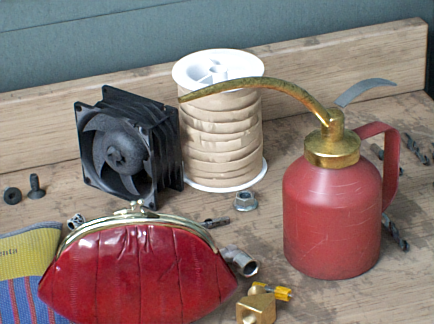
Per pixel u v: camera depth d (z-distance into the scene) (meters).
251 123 0.921
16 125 0.958
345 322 0.793
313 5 1.028
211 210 0.918
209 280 0.767
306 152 0.806
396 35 1.034
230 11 1.004
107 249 0.747
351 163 0.800
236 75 0.919
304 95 0.762
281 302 0.815
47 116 0.963
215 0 0.993
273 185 0.946
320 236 0.811
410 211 0.905
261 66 0.921
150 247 0.749
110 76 0.976
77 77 0.989
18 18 0.945
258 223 0.900
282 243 0.876
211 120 0.907
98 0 0.960
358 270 0.832
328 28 1.045
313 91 1.036
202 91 0.697
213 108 0.900
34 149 0.975
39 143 0.974
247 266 0.846
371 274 0.838
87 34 0.971
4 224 0.913
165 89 0.986
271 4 1.013
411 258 0.853
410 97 1.065
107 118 0.920
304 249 0.825
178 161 0.924
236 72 0.917
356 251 0.821
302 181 0.808
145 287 0.760
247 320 0.791
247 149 0.929
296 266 0.840
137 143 0.910
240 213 0.913
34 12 0.947
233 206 0.920
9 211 0.929
